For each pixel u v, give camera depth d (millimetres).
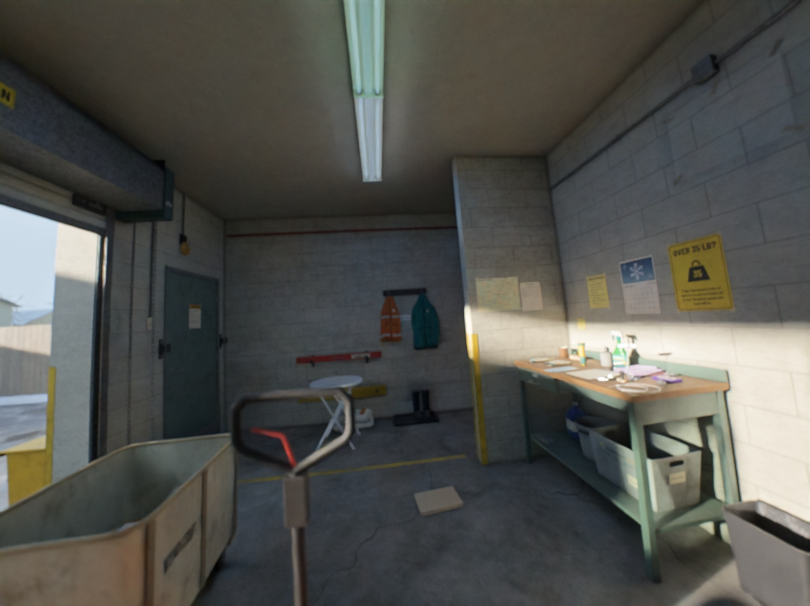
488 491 2182
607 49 1754
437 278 4370
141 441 2458
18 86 1349
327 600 1379
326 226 4282
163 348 2769
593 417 2250
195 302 3371
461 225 2829
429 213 4477
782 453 1276
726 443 1448
